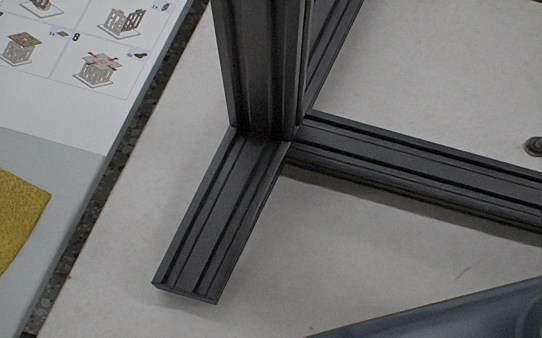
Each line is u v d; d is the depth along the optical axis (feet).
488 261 3.014
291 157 2.967
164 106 3.097
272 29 2.134
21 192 2.977
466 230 3.031
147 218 3.036
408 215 3.038
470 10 3.153
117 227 3.031
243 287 2.999
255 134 2.935
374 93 3.105
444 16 3.150
